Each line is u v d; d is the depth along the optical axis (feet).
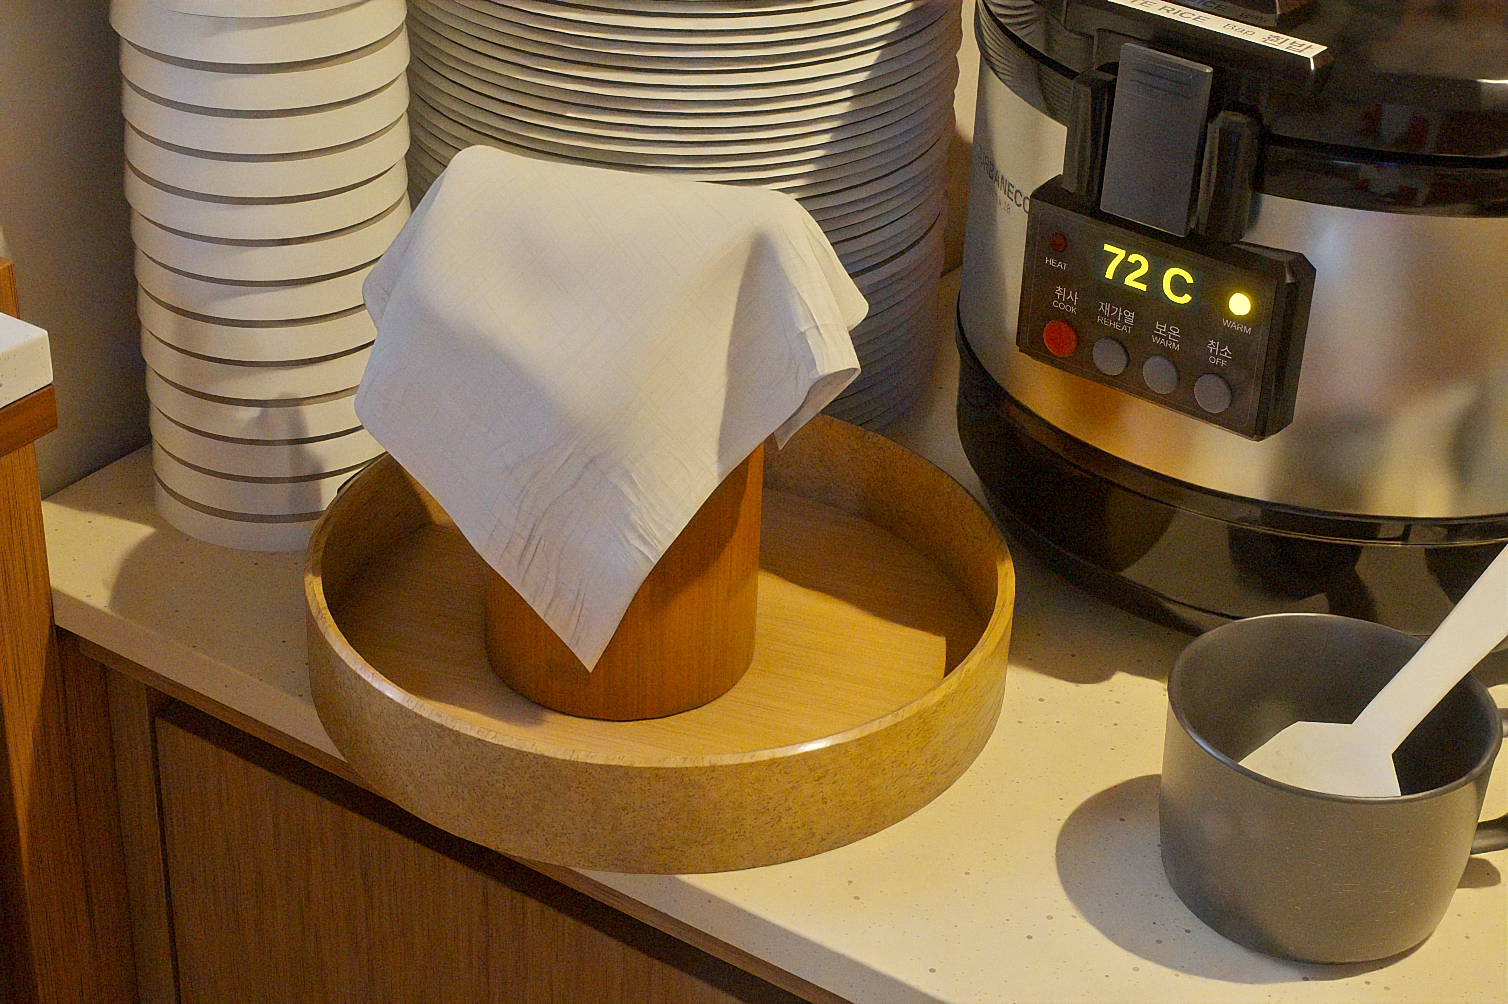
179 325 3.893
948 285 4.911
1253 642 3.457
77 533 4.061
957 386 4.572
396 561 3.970
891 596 3.936
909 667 3.777
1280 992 3.252
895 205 4.213
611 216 3.388
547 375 3.392
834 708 3.684
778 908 3.355
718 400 3.419
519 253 3.411
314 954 4.082
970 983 3.246
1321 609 3.691
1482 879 3.457
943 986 3.240
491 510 3.512
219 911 4.182
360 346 3.950
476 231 3.425
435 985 3.936
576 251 3.386
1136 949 3.312
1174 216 3.418
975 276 3.931
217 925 4.201
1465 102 3.286
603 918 3.694
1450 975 3.291
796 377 3.363
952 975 3.258
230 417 3.936
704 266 3.350
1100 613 3.971
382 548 3.982
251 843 4.057
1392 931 3.252
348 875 3.948
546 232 3.400
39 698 3.990
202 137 3.714
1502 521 3.618
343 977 4.062
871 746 3.405
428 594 3.895
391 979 3.993
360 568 3.932
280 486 3.996
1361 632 3.449
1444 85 3.289
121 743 4.147
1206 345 3.506
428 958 3.919
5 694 3.925
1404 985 3.272
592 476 3.432
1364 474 3.568
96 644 3.995
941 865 3.442
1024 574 4.058
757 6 3.894
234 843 4.083
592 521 3.461
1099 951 3.306
